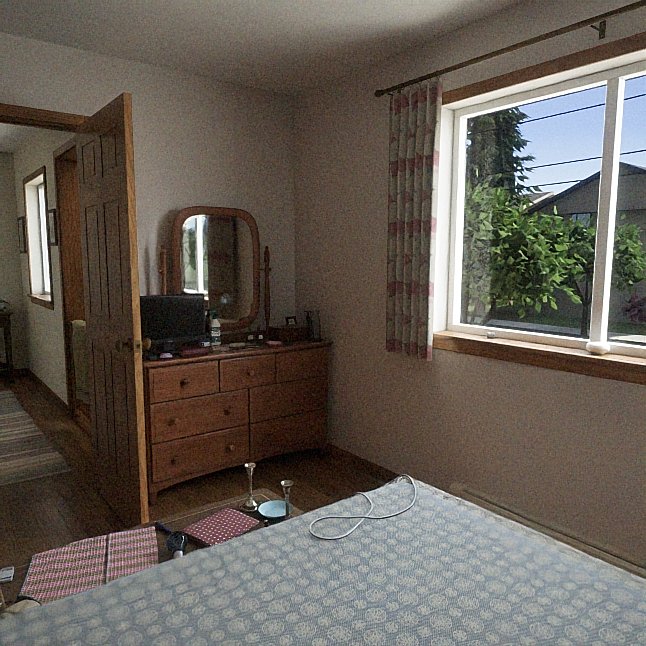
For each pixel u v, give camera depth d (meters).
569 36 2.188
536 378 2.420
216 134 3.401
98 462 3.042
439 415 2.889
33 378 5.827
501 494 2.614
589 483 2.262
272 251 3.739
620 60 2.081
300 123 3.679
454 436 2.818
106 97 2.989
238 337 3.599
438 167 2.651
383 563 1.251
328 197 3.499
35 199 5.478
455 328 2.898
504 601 1.121
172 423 2.924
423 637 1.014
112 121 2.396
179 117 3.248
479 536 1.375
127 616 1.070
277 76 3.312
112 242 2.531
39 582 1.445
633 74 2.121
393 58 2.958
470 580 1.190
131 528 1.740
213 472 3.400
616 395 2.147
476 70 2.546
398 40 2.754
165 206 3.253
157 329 3.024
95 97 2.955
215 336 3.348
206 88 3.331
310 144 3.608
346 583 1.180
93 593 1.132
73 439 4.002
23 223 5.594
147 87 3.116
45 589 1.415
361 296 3.316
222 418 3.106
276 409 3.328
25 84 2.750
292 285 3.870
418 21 2.530
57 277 4.567
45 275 5.570
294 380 3.407
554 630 1.031
